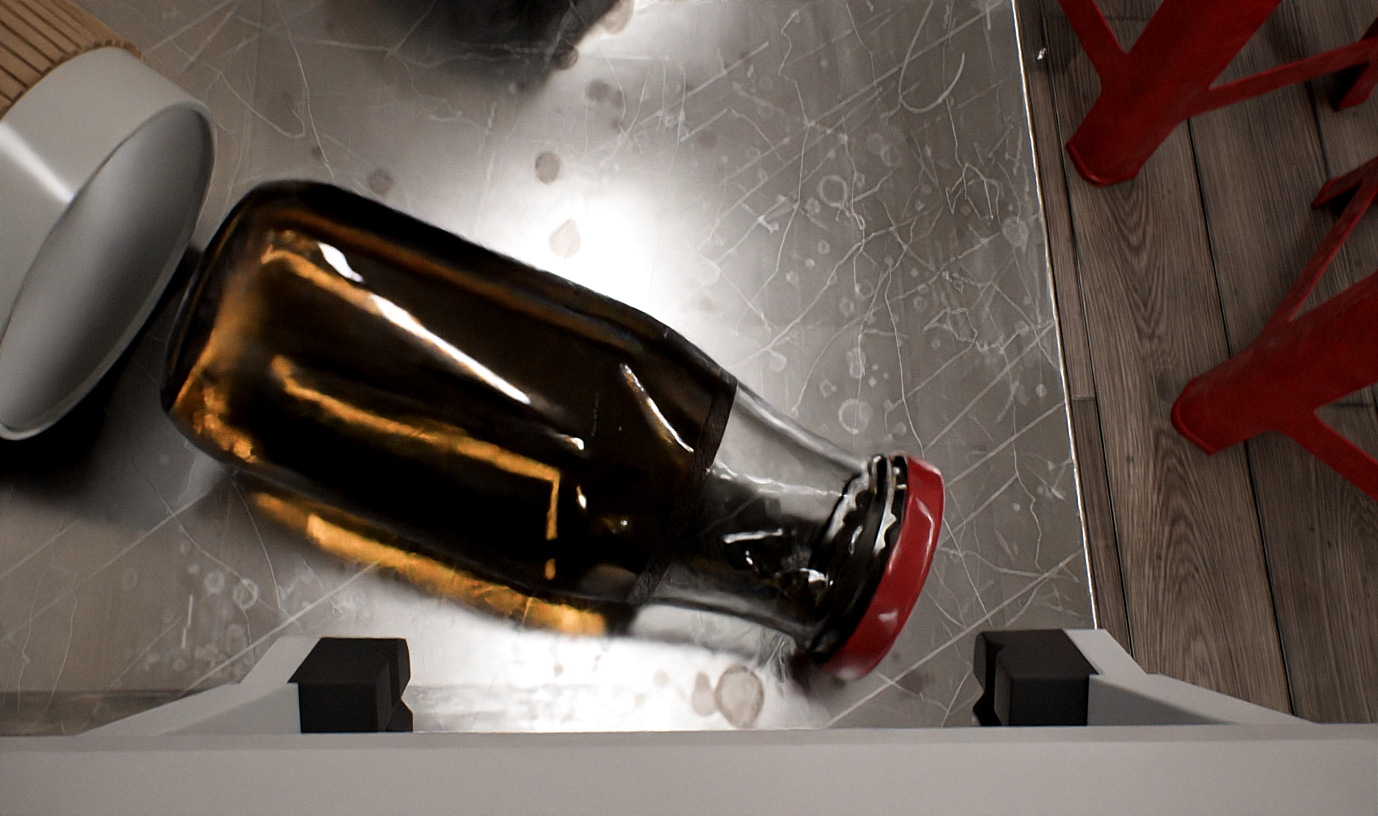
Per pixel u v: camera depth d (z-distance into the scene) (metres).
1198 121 1.300
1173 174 1.276
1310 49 1.344
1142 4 1.339
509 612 0.272
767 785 0.096
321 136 0.302
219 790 0.096
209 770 0.099
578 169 0.307
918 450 0.293
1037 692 0.140
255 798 0.095
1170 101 1.151
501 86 0.311
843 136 0.318
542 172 0.305
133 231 0.253
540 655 0.269
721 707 0.270
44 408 0.256
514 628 0.271
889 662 0.277
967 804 0.093
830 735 0.105
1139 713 0.134
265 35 0.309
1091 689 0.139
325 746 0.104
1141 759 0.099
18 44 0.219
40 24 0.224
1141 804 0.093
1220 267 1.248
